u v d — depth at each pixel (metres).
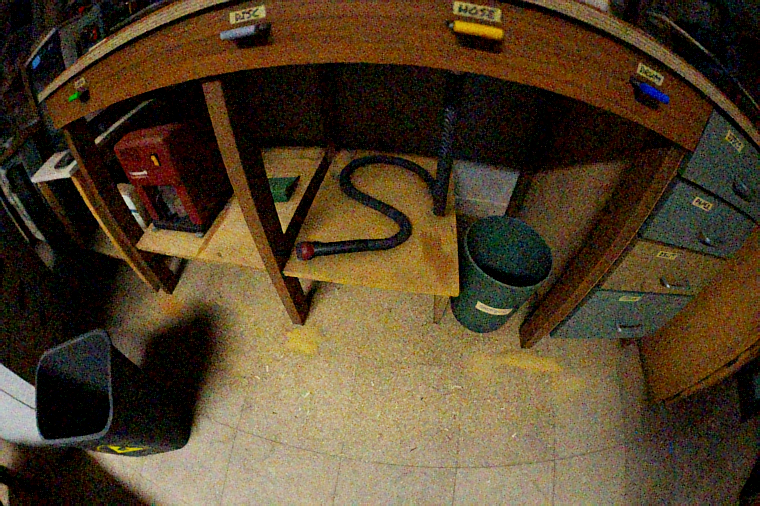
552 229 0.807
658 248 0.417
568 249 0.699
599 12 0.175
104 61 0.249
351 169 0.929
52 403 0.296
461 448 0.646
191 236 0.744
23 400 0.230
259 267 0.683
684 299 0.529
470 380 0.780
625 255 0.456
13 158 0.408
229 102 0.362
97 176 0.513
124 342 0.758
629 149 0.436
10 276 0.363
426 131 0.985
